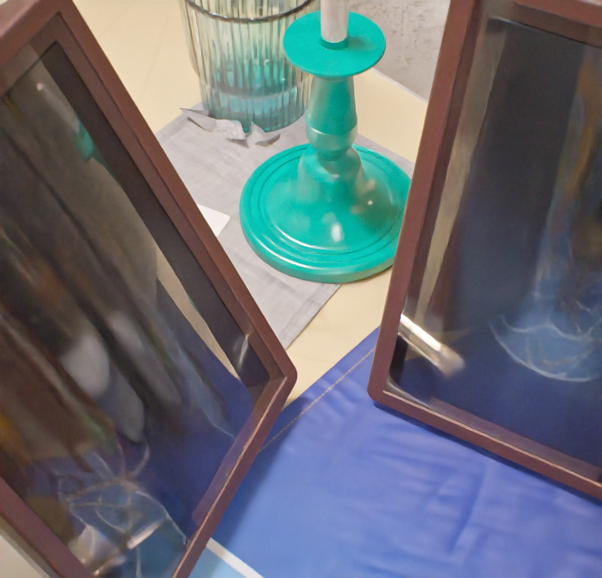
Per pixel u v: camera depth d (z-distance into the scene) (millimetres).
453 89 401
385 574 456
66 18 375
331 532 468
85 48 383
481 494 480
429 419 494
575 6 362
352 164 550
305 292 553
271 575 456
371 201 568
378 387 498
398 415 506
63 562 379
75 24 378
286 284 557
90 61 385
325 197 553
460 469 488
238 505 476
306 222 561
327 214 558
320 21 504
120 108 398
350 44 493
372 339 535
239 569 457
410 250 448
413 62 2094
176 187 425
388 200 580
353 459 491
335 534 468
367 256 558
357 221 562
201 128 632
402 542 465
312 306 547
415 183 429
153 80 662
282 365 487
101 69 389
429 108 409
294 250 560
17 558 462
